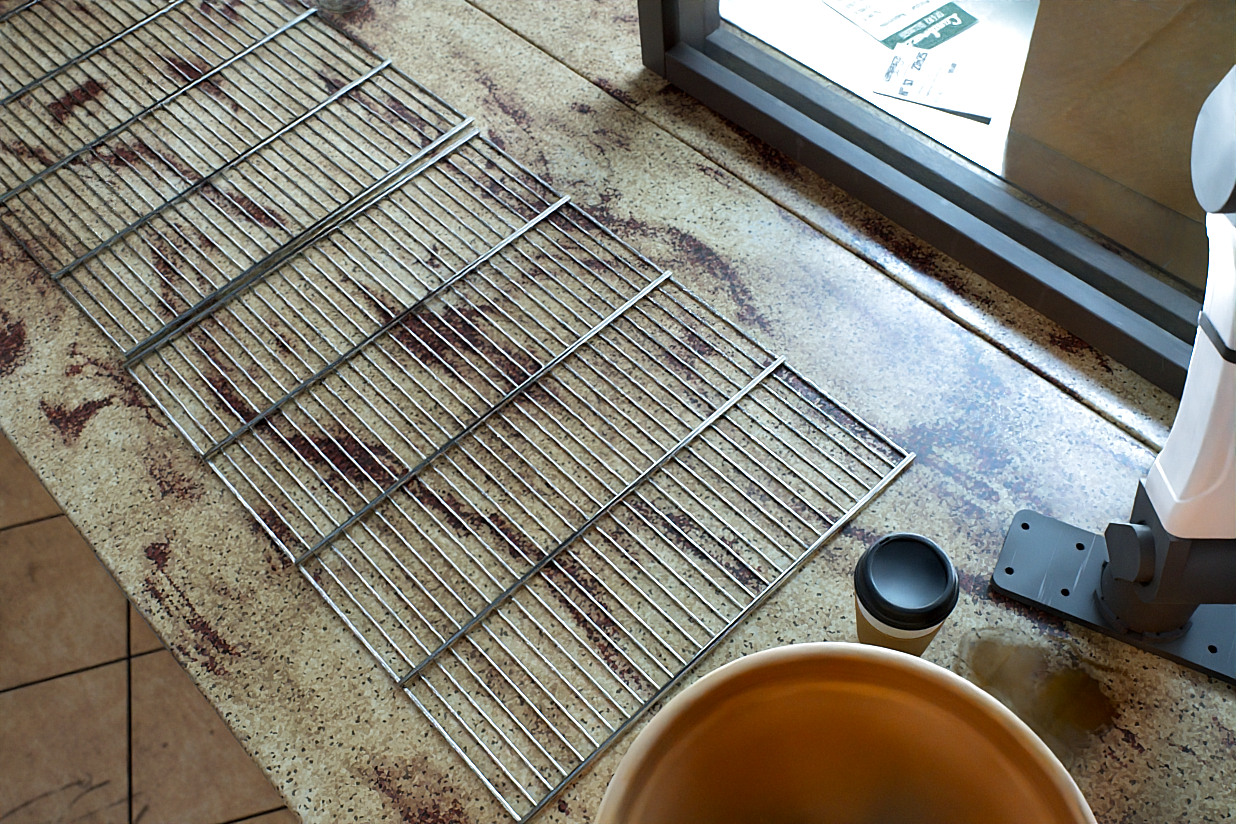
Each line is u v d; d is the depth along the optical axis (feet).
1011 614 2.752
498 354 3.318
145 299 3.548
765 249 3.463
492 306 3.422
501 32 4.144
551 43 4.088
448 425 3.192
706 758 2.362
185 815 5.616
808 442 3.063
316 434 3.210
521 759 2.649
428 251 3.568
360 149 3.843
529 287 3.452
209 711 5.908
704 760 2.361
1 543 6.579
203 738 5.829
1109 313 3.067
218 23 4.306
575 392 3.214
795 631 2.771
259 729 2.739
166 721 5.896
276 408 3.249
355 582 2.940
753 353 3.248
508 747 2.667
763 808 2.450
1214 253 2.092
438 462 3.126
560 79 3.974
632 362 3.264
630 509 2.991
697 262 3.456
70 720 5.940
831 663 2.312
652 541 2.938
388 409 3.239
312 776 2.665
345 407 3.255
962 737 2.292
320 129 3.926
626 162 3.720
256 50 4.197
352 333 3.406
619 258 3.481
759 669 2.300
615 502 2.984
